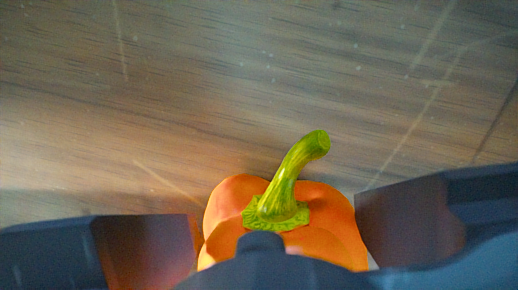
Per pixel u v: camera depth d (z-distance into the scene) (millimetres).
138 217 132
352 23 171
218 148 209
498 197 97
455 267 90
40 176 232
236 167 213
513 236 86
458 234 93
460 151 194
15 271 113
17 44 194
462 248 91
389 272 92
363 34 173
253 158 209
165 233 150
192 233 175
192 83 193
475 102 182
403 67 178
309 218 176
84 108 207
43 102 208
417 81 180
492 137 189
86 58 193
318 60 180
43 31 189
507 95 179
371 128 193
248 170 213
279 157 207
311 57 180
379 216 144
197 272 83
